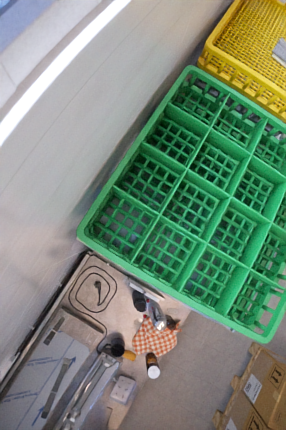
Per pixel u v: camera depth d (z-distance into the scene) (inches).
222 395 77.14
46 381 44.86
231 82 28.24
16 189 9.46
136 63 14.00
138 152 25.08
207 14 23.97
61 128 10.26
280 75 32.96
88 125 12.99
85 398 45.97
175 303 53.38
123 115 18.34
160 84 24.03
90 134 14.12
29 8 6.42
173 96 26.05
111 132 18.06
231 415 69.78
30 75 7.60
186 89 28.11
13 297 17.87
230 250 24.11
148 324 50.22
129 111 19.27
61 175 13.52
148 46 14.03
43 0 6.53
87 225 20.66
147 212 24.19
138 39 12.00
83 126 12.43
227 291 21.59
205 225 24.47
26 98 7.40
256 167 24.50
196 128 24.72
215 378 78.45
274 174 23.57
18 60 6.73
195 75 25.13
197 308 19.24
